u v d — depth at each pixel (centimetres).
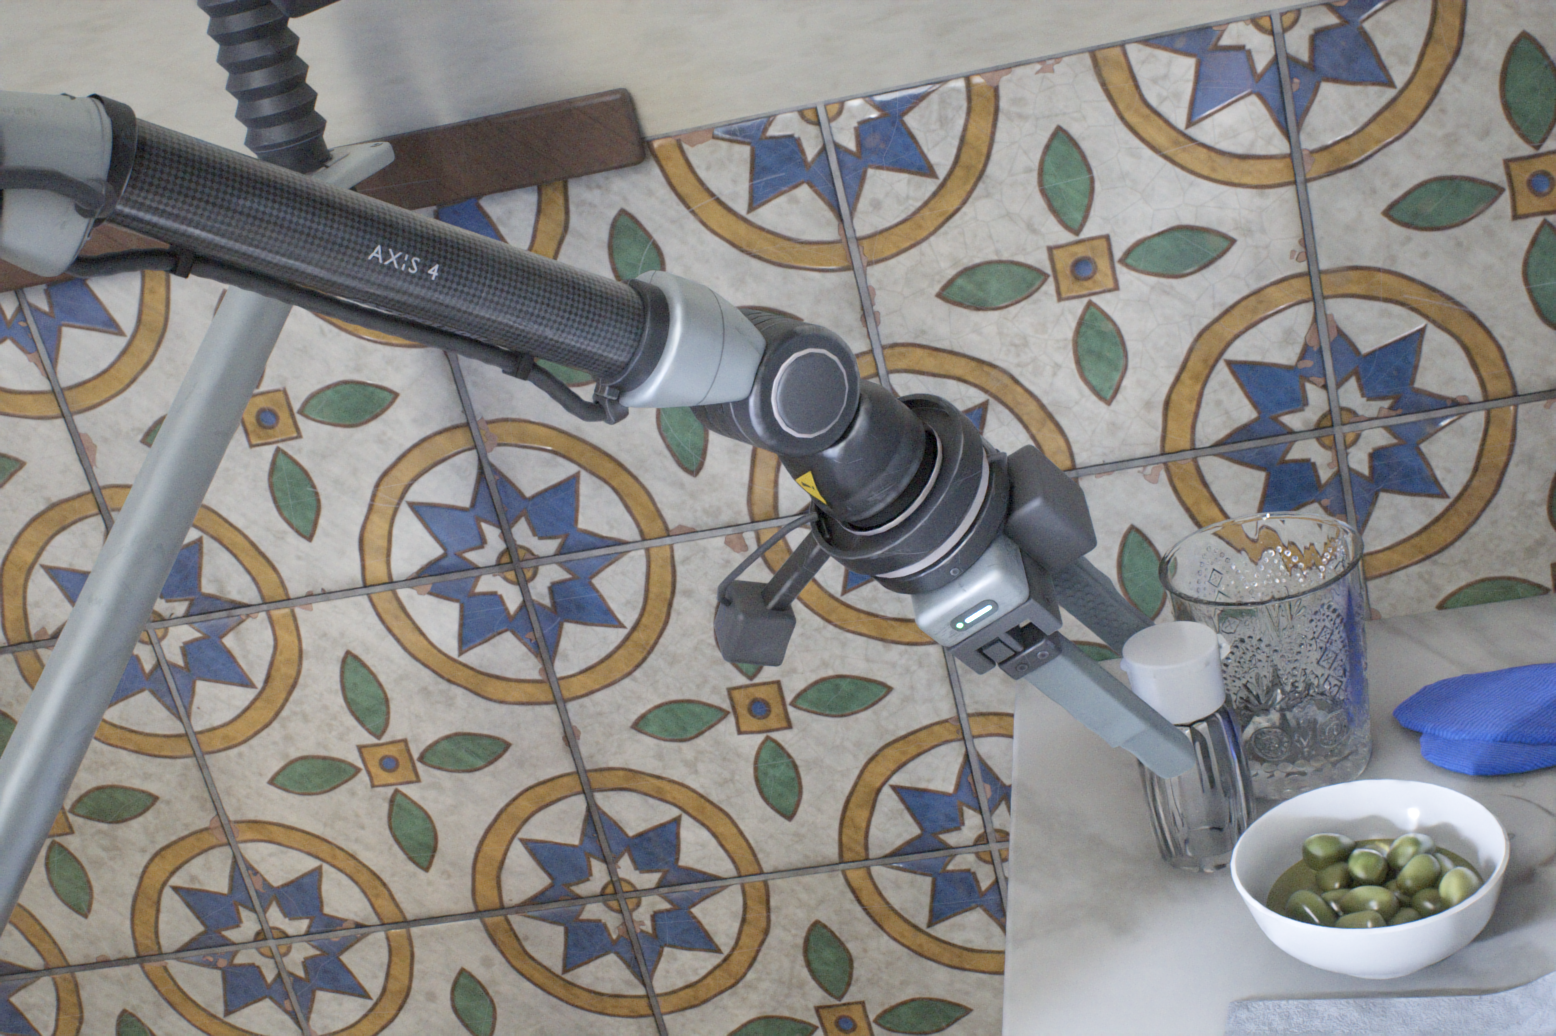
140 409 111.2
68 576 115.7
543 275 70.2
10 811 78.1
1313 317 102.3
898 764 114.7
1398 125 98.2
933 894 117.7
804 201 102.8
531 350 71.1
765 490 109.1
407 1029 125.5
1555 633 102.9
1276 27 97.1
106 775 120.6
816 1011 121.7
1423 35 96.5
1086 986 87.2
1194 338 103.4
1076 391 105.1
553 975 122.7
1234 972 85.9
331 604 114.6
